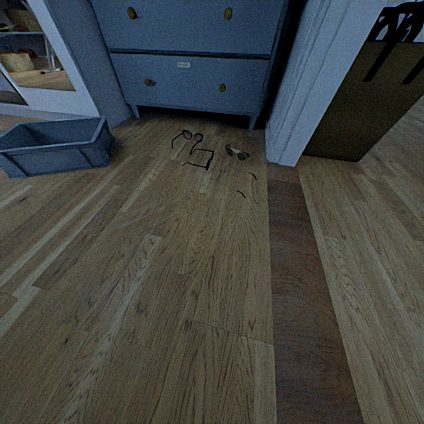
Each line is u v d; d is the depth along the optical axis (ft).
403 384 0.894
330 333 1.029
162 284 1.229
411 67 1.572
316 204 1.825
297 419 0.798
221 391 0.867
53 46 2.173
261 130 3.180
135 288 1.207
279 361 0.945
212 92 2.712
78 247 1.427
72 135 2.605
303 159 2.471
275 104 2.758
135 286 1.217
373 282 1.259
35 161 1.998
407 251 1.443
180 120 3.478
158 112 3.798
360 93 1.808
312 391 0.861
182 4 2.035
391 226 1.629
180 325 1.059
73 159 2.101
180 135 2.980
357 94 1.821
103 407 0.825
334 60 1.414
